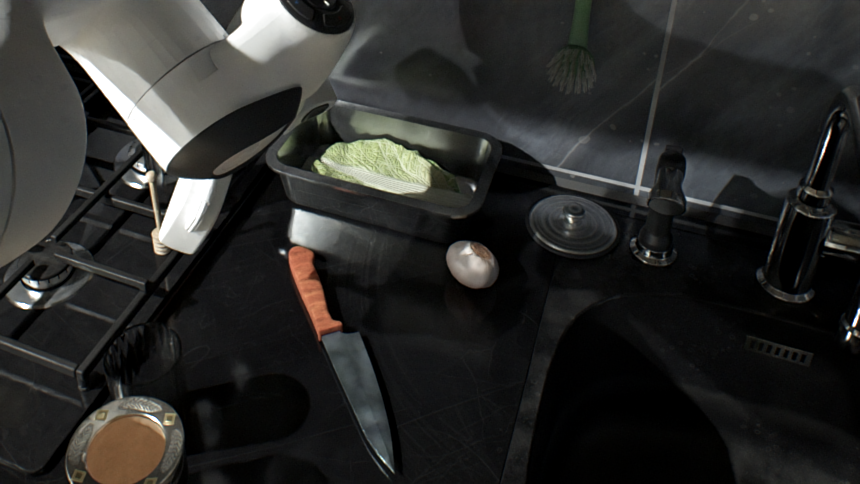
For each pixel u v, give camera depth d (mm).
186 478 645
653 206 863
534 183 1050
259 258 943
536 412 768
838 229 839
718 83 914
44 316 863
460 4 993
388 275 918
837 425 880
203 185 707
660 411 956
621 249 948
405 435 749
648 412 959
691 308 891
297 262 915
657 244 919
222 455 735
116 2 569
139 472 687
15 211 344
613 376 938
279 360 821
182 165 565
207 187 689
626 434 956
